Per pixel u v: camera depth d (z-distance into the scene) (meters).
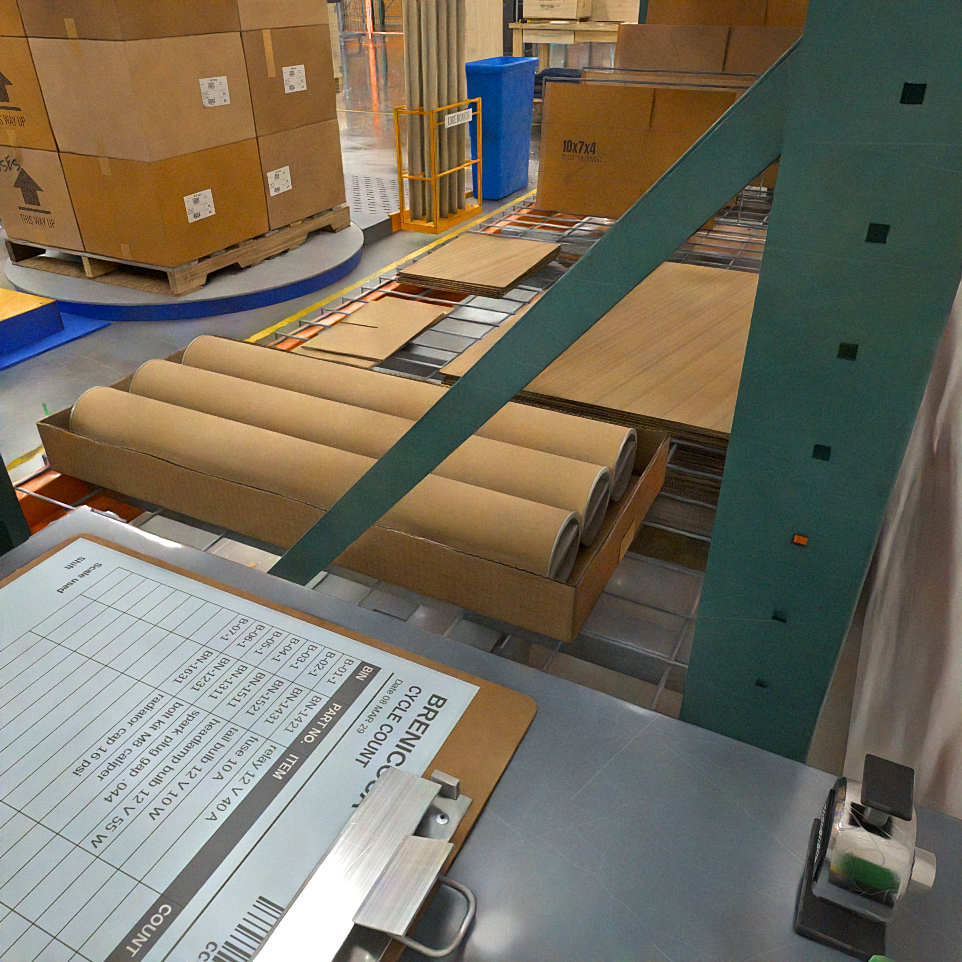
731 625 0.444
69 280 3.435
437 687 0.392
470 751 0.360
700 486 1.901
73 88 2.969
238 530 0.858
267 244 3.631
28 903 0.301
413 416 0.941
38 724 0.373
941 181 0.300
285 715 0.377
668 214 0.375
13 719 0.376
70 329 3.154
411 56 4.030
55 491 0.979
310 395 0.997
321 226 3.948
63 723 0.374
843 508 0.381
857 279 0.330
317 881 0.301
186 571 0.469
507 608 0.730
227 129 3.273
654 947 0.290
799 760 0.469
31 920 0.296
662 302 1.405
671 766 0.357
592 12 7.424
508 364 0.455
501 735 0.368
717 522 0.416
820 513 0.387
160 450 0.887
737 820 0.334
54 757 0.357
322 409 0.913
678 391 1.107
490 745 0.363
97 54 2.842
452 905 0.304
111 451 0.894
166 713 0.378
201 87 3.104
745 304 1.396
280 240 3.703
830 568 0.399
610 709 0.384
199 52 3.058
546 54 7.804
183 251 3.216
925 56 0.284
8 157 3.307
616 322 1.327
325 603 0.449
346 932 0.283
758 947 0.290
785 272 0.341
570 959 0.287
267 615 0.436
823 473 0.377
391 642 0.423
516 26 7.168
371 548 0.775
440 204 4.445
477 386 0.473
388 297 1.481
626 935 0.294
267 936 0.288
